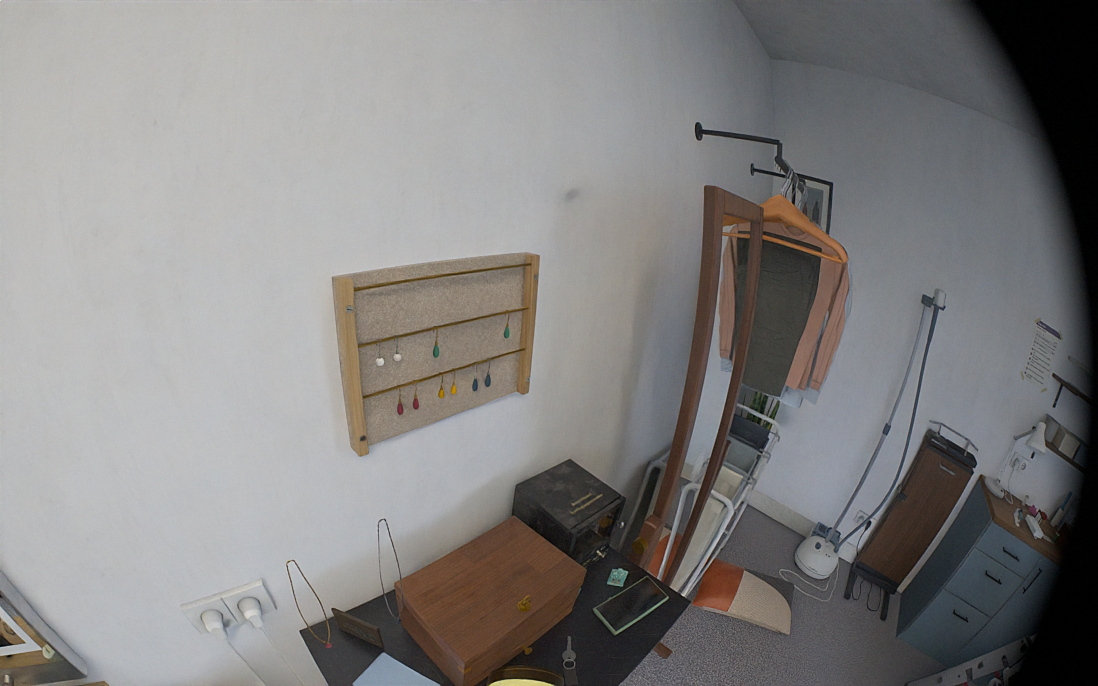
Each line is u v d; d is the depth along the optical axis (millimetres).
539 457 870
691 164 882
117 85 222
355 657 570
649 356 1044
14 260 214
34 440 275
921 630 636
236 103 315
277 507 520
